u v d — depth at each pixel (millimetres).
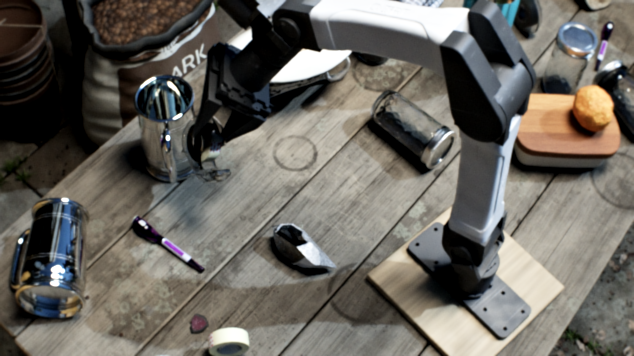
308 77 1249
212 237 1196
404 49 861
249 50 1023
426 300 1133
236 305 1135
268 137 1304
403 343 1110
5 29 2100
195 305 1133
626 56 1445
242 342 1054
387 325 1125
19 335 1093
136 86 1927
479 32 834
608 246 1209
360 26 878
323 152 1291
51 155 2224
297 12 912
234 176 1259
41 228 1091
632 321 1987
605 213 1243
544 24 1481
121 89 1931
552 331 1126
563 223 1230
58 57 2435
